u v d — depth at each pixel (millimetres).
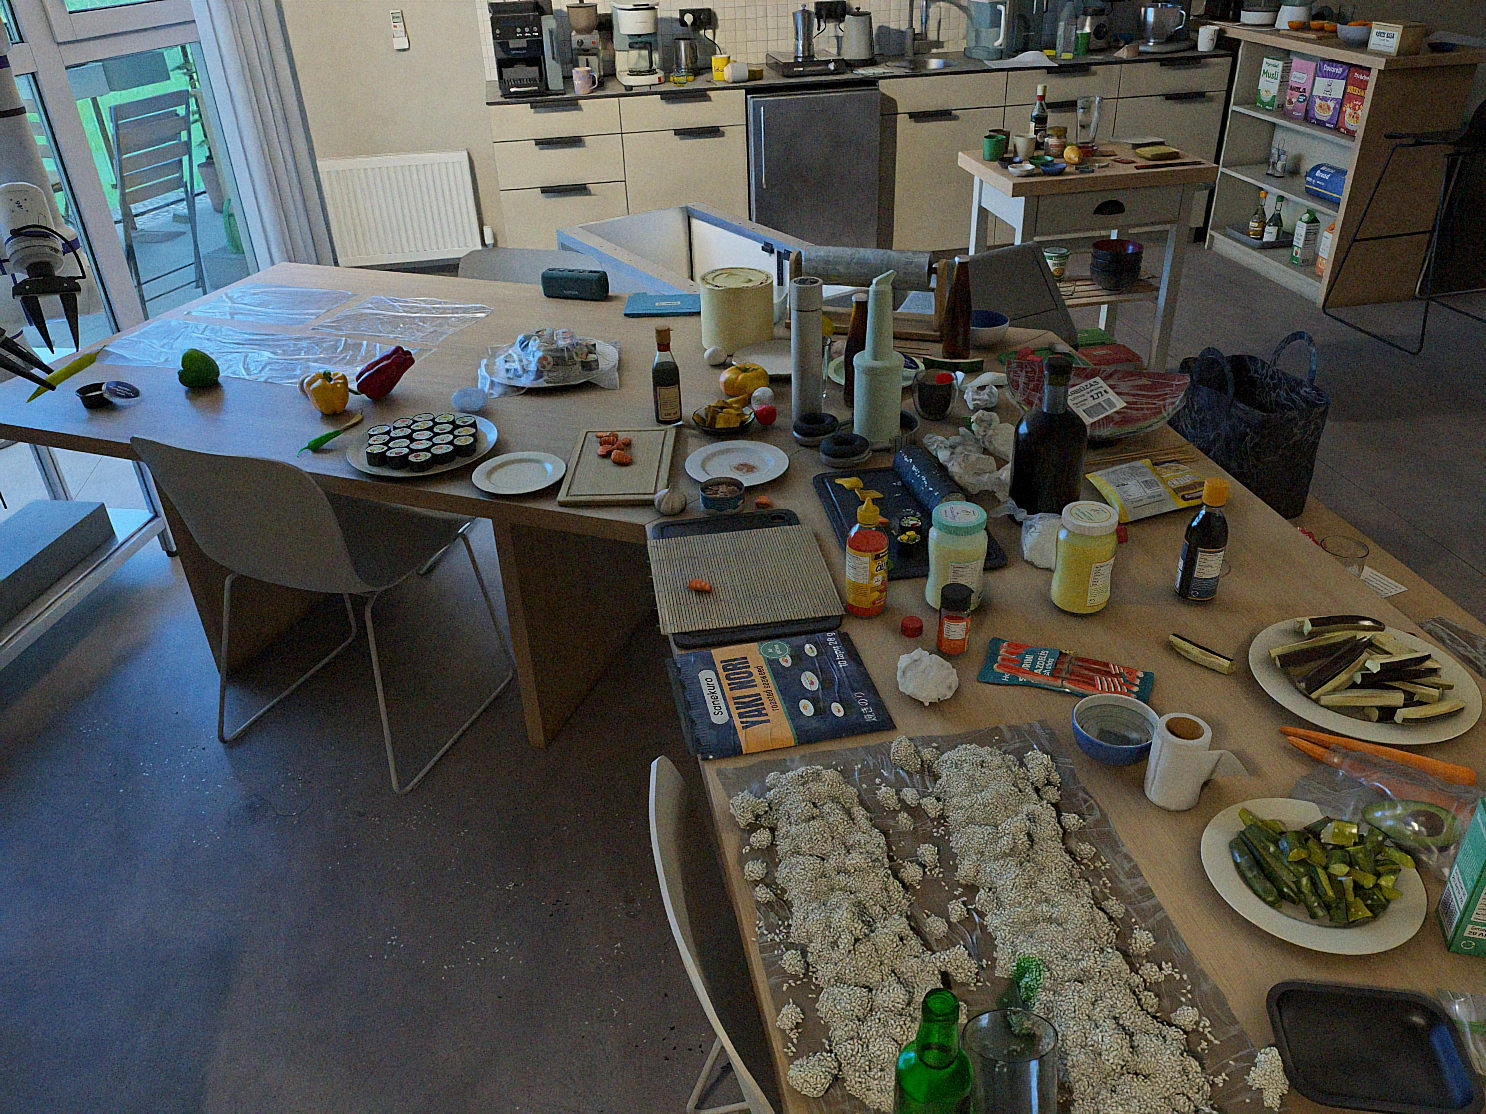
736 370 2358
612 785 2492
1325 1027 1062
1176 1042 1035
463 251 5521
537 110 4819
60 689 2856
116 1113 1861
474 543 3416
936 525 1610
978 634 1625
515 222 5034
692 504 1984
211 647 2841
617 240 4127
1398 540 3264
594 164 4974
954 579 1630
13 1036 1993
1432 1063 1028
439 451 2125
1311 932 1142
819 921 1150
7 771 2595
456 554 3364
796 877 1215
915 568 1769
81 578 3043
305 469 2151
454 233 5471
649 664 2868
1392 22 4430
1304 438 2388
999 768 1340
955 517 1608
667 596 1714
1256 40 5102
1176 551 1800
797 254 2658
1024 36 5318
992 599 1700
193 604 3175
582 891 2236
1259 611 1652
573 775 2524
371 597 2377
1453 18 5997
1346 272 4840
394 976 2076
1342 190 4788
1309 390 2450
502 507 2019
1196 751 1268
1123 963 1099
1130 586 1719
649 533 1902
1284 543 1811
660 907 2195
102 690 2847
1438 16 5975
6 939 2178
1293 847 1193
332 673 2877
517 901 2219
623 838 2355
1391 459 3695
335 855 2339
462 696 2780
